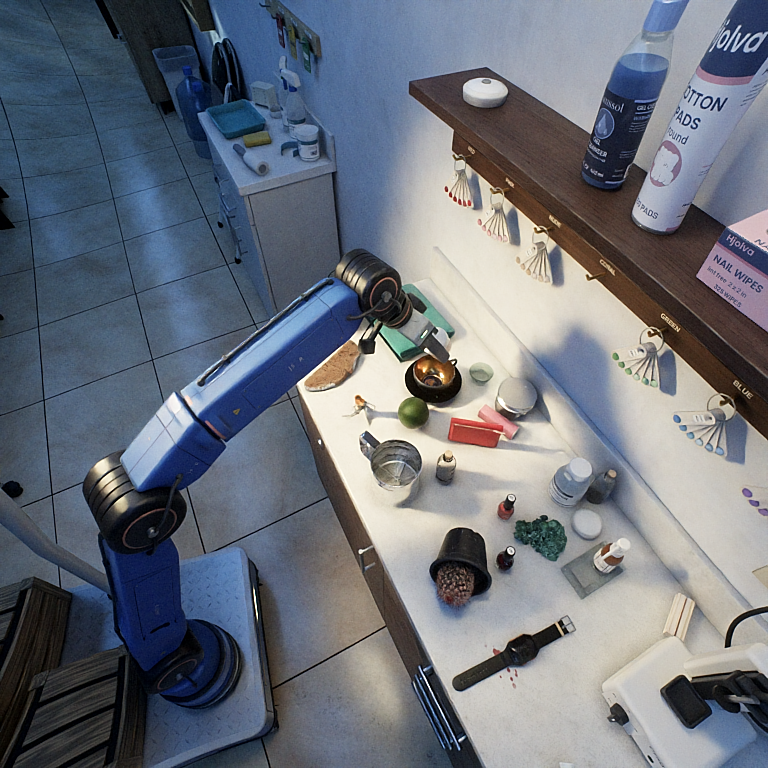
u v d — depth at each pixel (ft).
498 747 2.410
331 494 5.459
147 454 2.176
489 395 3.734
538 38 2.450
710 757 2.240
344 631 5.429
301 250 6.623
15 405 7.174
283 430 6.987
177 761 3.987
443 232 4.123
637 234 1.881
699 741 2.264
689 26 1.845
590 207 1.983
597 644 2.703
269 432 6.964
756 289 1.555
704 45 1.818
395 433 3.516
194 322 8.242
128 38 11.572
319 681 5.125
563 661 2.652
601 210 1.973
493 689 2.569
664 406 2.609
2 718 3.862
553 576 2.932
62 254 9.323
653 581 2.913
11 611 4.127
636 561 2.988
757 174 1.785
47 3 16.571
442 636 2.727
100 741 3.744
